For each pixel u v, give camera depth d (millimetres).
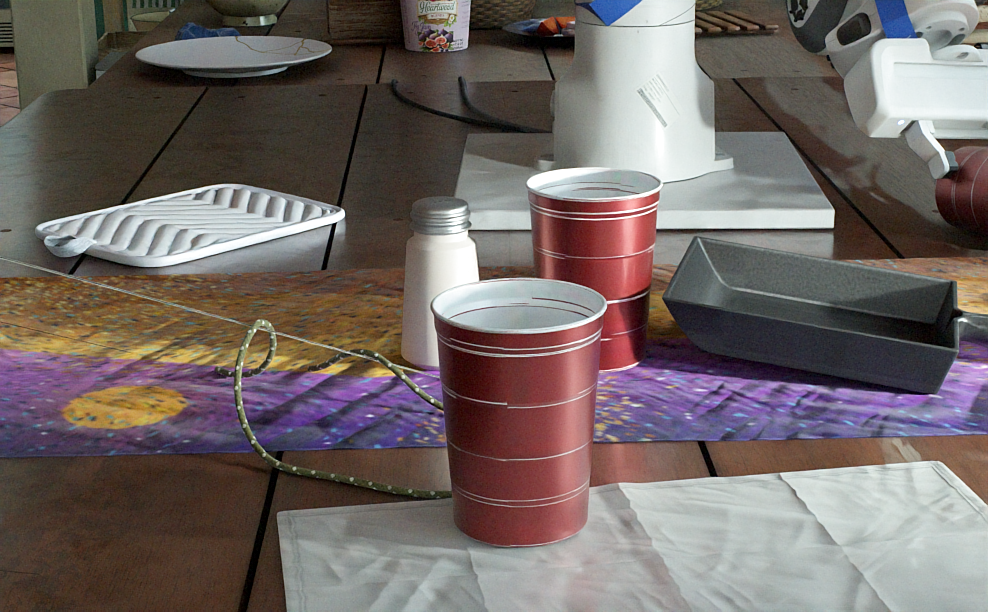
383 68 2380
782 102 2028
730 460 984
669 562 852
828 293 1210
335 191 1624
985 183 1388
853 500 927
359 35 2589
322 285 1323
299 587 833
